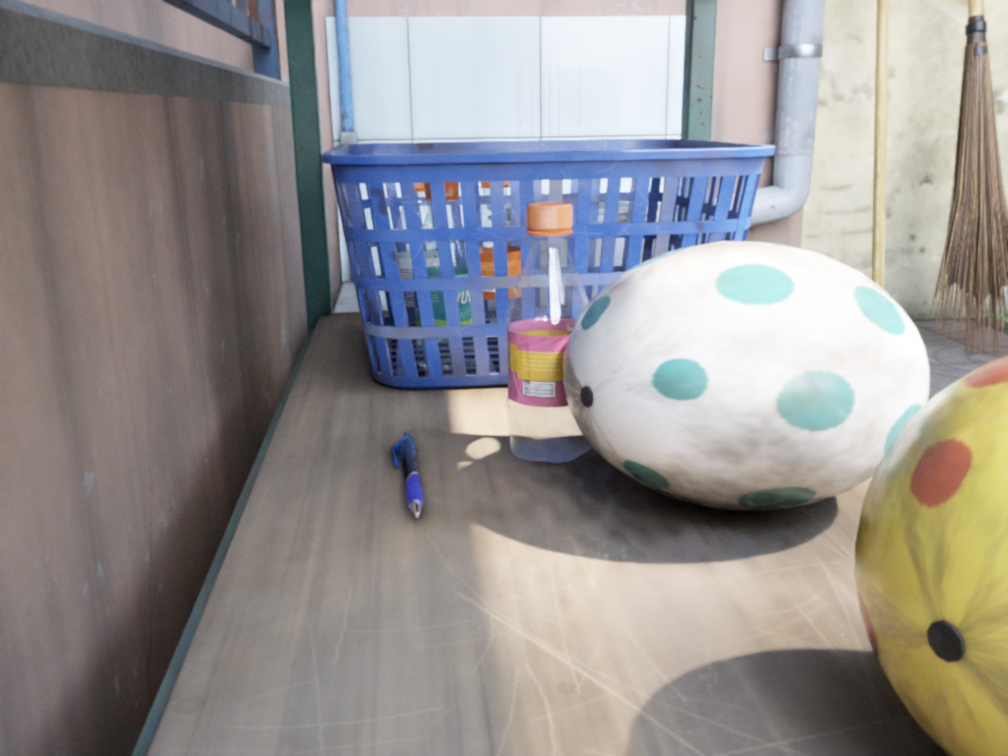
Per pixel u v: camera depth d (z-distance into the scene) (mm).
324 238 1099
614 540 519
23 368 433
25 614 425
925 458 294
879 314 492
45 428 456
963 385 308
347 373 865
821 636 423
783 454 467
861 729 359
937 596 274
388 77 1769
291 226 1496
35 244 454
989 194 1731
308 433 703
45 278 464
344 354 935
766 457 468
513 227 758
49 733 447
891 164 1939
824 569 484
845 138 1914
